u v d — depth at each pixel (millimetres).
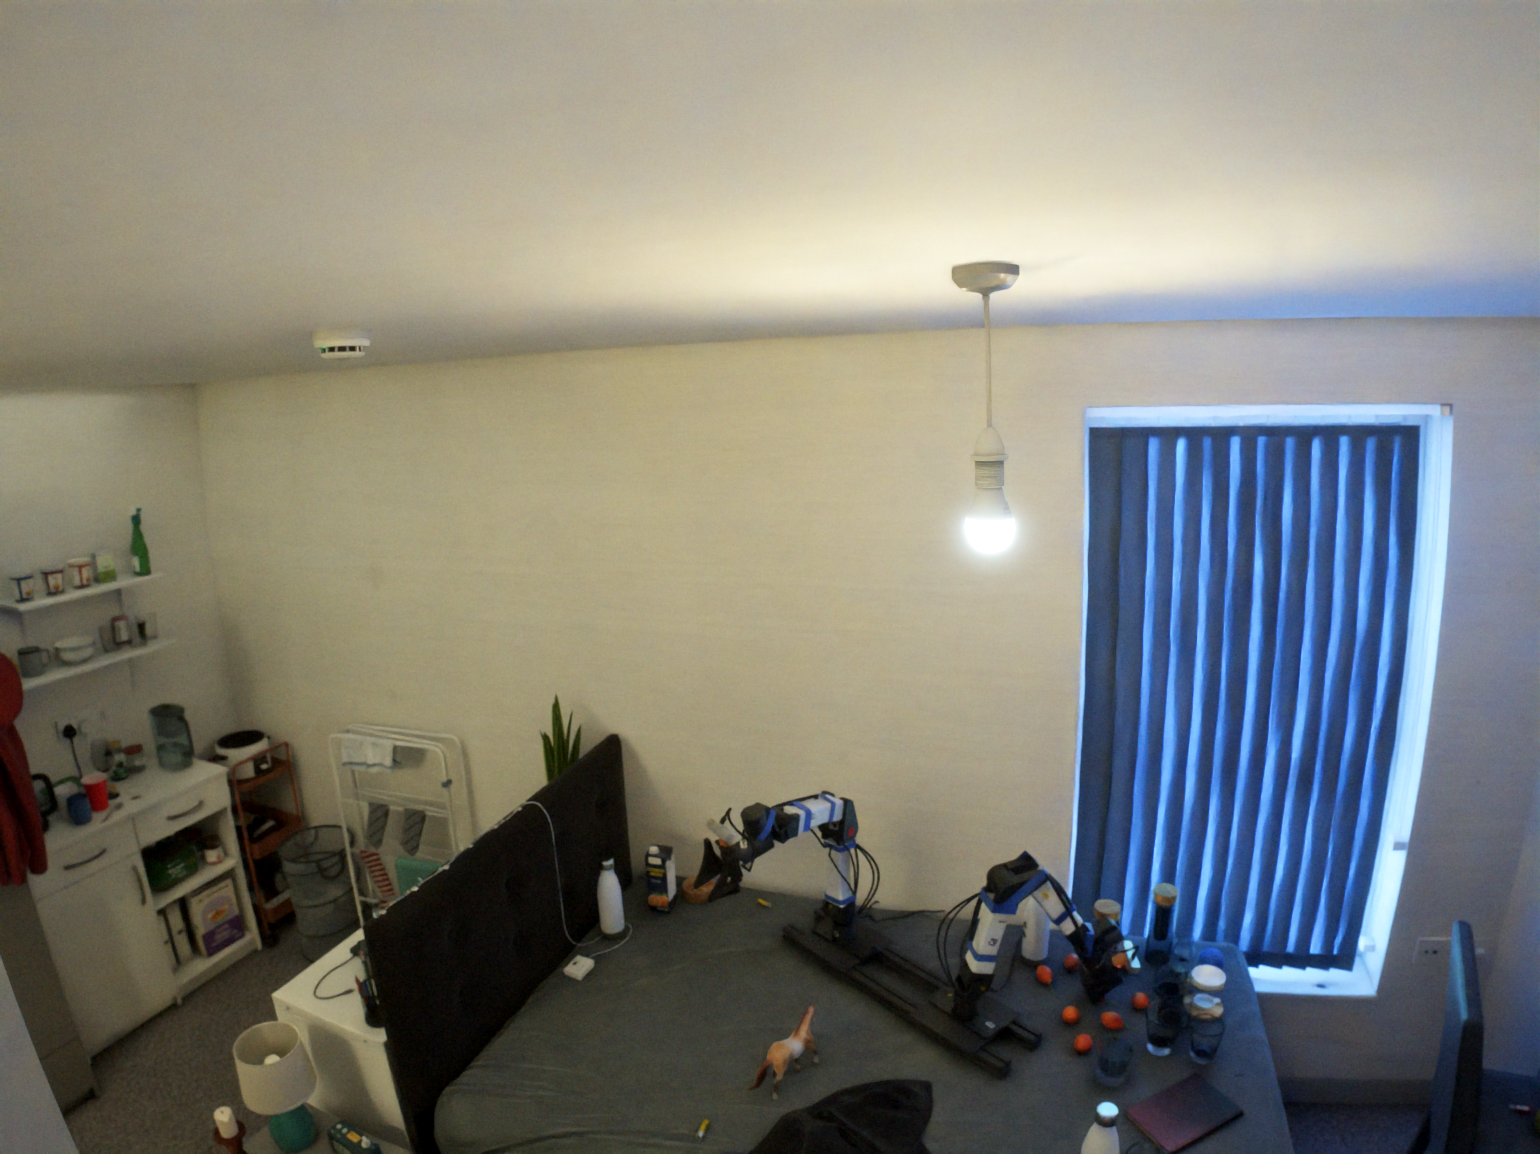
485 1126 1644
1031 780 2327
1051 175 538
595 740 2817
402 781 3163
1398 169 482
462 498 2891
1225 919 2233
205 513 3388
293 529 3209
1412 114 371
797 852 2606
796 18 291
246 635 3393
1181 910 2275
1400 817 2049
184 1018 2636
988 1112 1632
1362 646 2040
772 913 2457
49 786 2427
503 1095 1723
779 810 2031
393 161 441
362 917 3082
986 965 1859
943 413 2301
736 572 2566
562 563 2778
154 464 3153
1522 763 1849
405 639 3062
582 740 2836
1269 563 2104
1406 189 536
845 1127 1586
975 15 289
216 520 3378
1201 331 2049
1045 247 849
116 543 2986
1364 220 663
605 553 2716
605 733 2799
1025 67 342
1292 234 749
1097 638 2289
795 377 2434
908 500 2362
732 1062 1841
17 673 2025
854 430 2392
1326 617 2060
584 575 2754
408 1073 1718
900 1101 1668
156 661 3136
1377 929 2096
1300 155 466
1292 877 2148
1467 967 1478
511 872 2107
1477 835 1904
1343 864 2093
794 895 2565
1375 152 447
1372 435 1983
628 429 2637
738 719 2622
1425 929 1969
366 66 306
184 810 2820
